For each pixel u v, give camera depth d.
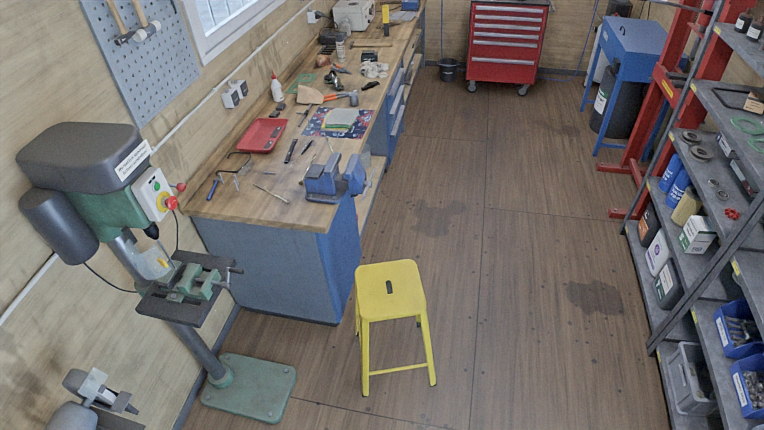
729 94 1.768
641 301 2.285
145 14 1.406
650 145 3.111
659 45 2.740
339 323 2.308
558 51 4.238
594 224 2.752
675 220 2.035
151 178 1.026
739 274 1.396
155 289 1.372
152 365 1.683
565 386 1.965
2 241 1.003
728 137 1.543
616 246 2.599
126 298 1.510
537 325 2.227
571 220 2.792
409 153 3.448
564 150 3.381
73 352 1.271
